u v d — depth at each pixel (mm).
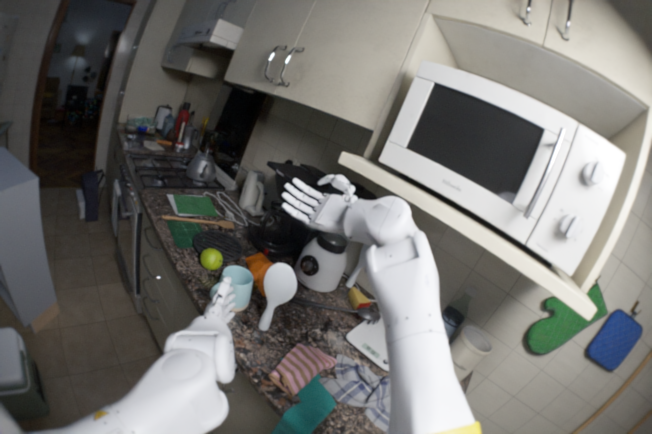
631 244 423
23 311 673
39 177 1816
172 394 217
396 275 351
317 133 1158
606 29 228
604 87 298
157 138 1737
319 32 706
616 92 274
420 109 485
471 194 436
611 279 469
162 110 1839
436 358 258
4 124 1019
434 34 550
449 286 831
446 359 261
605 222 345
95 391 772
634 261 412
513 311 688
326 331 734
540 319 605
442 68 446
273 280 598
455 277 818
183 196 1112
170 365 257
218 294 452
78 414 605
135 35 1795
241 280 721
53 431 100
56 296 1050
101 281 1387
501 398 677
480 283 764
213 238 900
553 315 577
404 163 515
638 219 405
